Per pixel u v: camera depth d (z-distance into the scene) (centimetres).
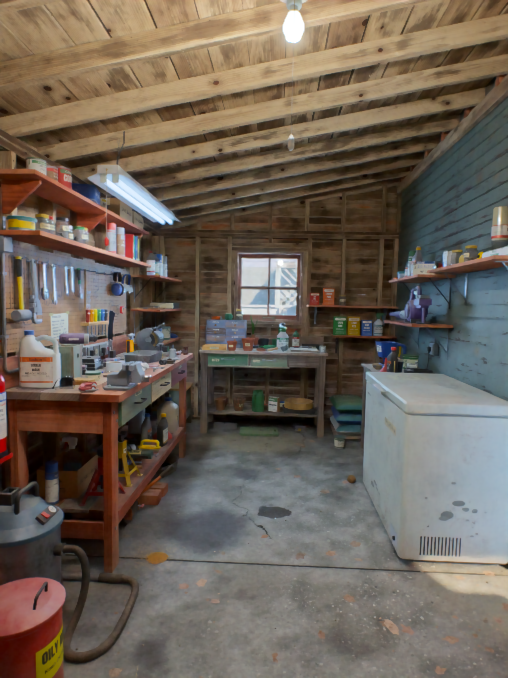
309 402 478.0
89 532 217.5
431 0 170.9
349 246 496.2
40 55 176.5
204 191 378.3
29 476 260.5
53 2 151.4
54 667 141.7
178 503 296.7
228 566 226.6
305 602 200.2
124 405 224.7
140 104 215.7
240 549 242.6
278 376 511.1
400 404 232.1
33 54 176.9
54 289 252.0
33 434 264.1
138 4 159.4
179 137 258.5
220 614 191.3
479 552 226.1
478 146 295.6
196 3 164.1
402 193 477.3
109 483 215.0
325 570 224.8
